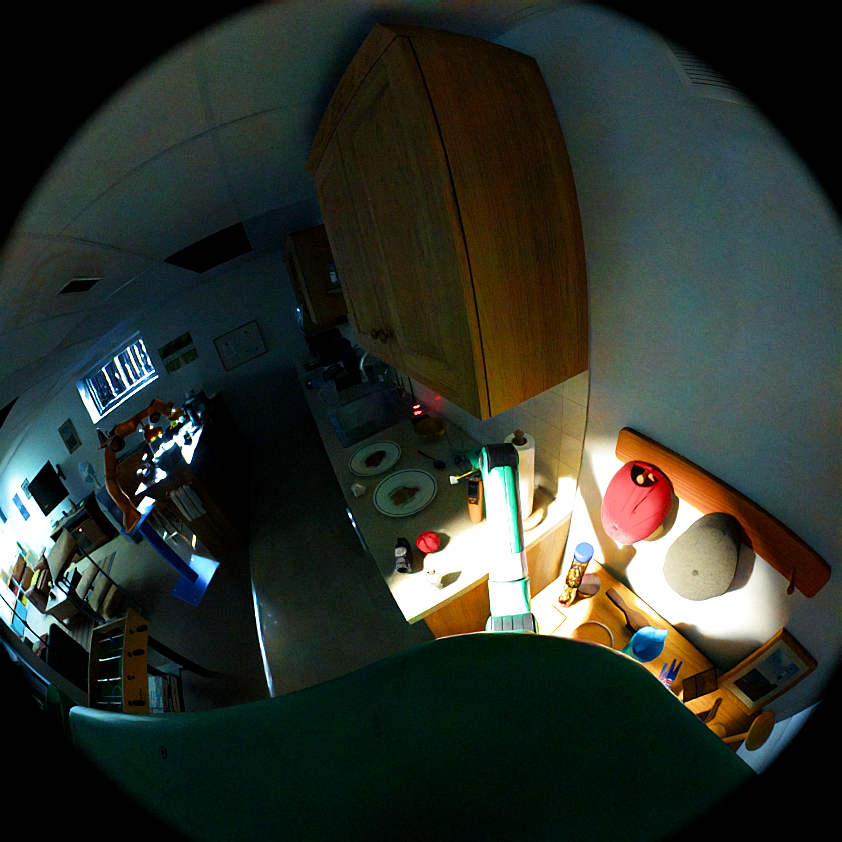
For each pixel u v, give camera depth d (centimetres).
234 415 340.7
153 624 148.9
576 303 51.1
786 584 21.3
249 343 313.4
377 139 34.5
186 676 115.1
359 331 103.8
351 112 34.0
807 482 18.4
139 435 272.4
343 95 30.0
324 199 74.7
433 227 37.3
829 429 12.7
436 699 5.9
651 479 54.7
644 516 49.6
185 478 175.6
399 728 5.3
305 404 386.0
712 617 42.5
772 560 25.4
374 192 45.9
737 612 34.5
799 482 20.3
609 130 24.3
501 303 43.3
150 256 91.5
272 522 243.3
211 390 311.4
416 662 7.1
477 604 86.8
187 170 44.1
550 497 95.8
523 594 50.3
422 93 21.0
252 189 89.4
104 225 34.8
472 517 93.1
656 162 22.3
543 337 50.6
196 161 42.5
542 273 44.2
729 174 12.1
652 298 39.9
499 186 33.4
